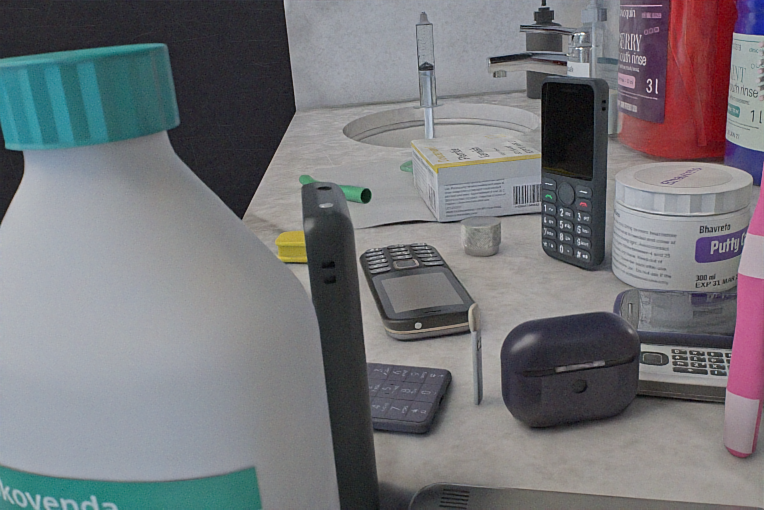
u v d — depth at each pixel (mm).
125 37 1367
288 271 159
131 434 138
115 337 134
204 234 142
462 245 581
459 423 340
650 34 765
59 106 129
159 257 136
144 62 135
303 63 1389
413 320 418
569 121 487
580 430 327
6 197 1460
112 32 1363
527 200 640
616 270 485
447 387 363
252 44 1382
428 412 335
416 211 671
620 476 294
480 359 347
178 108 1416
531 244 570
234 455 142
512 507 256
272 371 141
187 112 1419
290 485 150
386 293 458
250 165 1460
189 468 140
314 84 1403
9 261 140
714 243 438
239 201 1484
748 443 293
